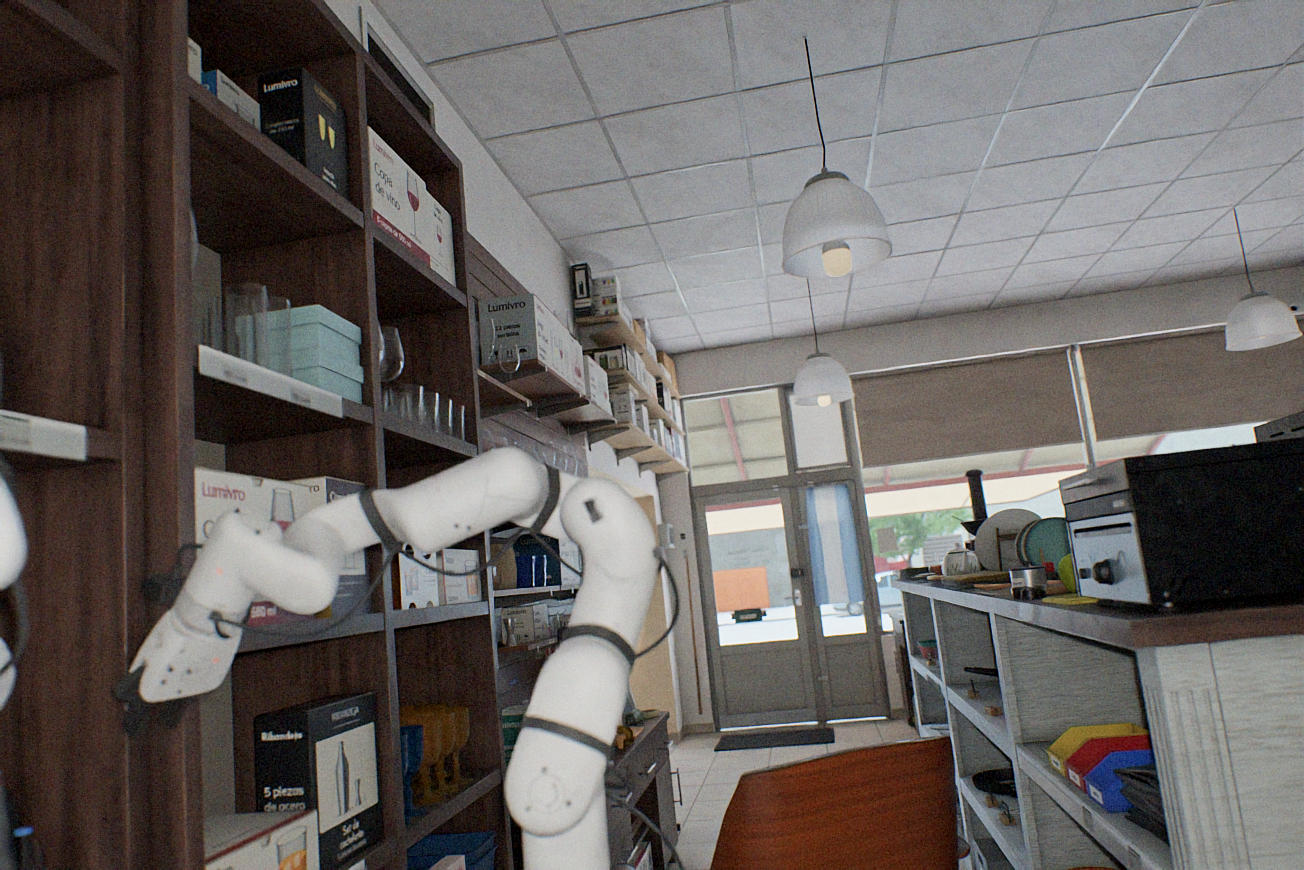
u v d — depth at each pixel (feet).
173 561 3.836
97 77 4.086
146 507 3.896
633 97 11.868
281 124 5.566
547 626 10.809
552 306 15.620
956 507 37.992
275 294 6.096
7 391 3.952
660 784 12.546
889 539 24.170
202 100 4.410
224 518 3.238
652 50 10.854
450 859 6.405
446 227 7.835
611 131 12.697
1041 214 17.615
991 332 24.208
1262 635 4.051
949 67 11.900
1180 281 23.419
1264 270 23.123
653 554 3.292
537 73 11.087
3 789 3.532
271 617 4.514
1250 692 4.151
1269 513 4.242
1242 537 4.249
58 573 3.777
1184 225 19.080
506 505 3.365
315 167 5.607
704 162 13.951
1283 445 4.268
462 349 7.852
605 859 3.211
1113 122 13.961
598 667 3.008
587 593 3.314
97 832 3.581
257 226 5.828
